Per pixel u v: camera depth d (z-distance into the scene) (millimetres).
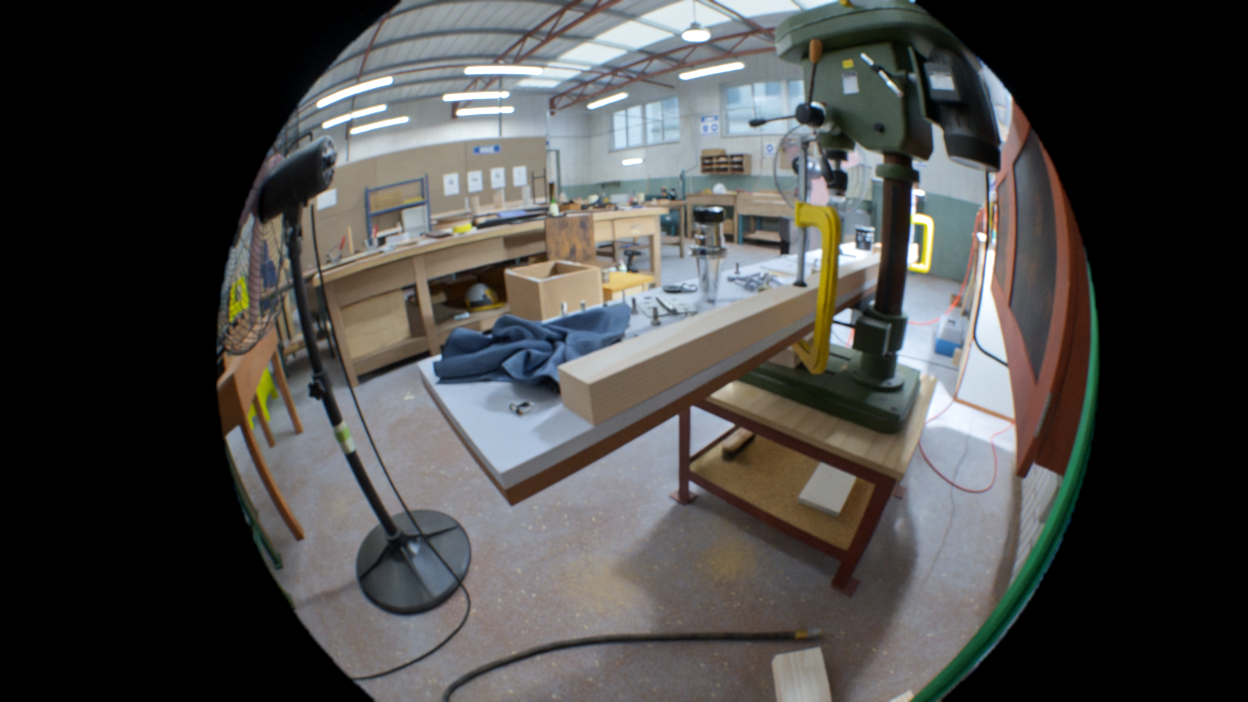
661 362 340
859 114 610
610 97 6521
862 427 735
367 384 1872
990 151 372
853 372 818
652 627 736
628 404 325
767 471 1064
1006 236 703
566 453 290
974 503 918
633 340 365
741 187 6342
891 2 306
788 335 513
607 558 929
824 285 452
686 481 1078
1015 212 504
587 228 2323
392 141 5359
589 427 303
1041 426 227
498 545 949
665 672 623
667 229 7910
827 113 649
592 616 762
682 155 6962
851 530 821
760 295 502
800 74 4712
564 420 312
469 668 577
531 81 6197
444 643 622
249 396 645
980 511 877
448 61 3857
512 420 312
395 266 1862
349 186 3474
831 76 633
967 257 3990
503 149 4966
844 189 794
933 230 4261
